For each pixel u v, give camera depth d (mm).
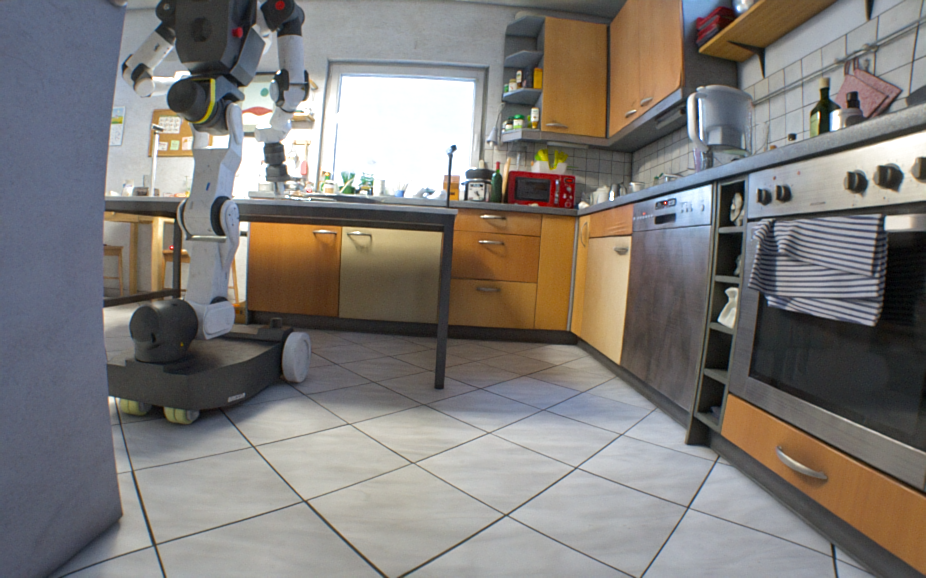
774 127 1544
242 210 1595
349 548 700
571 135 2795
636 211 1720
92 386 604
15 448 465
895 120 558
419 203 2531
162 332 1066
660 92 1996
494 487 958
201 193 1312
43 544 502
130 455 887
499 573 660
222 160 1327
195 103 1139
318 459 1026
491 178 2881
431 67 3127
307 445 1095
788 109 1451
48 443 513
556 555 711
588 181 3129
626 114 2392
